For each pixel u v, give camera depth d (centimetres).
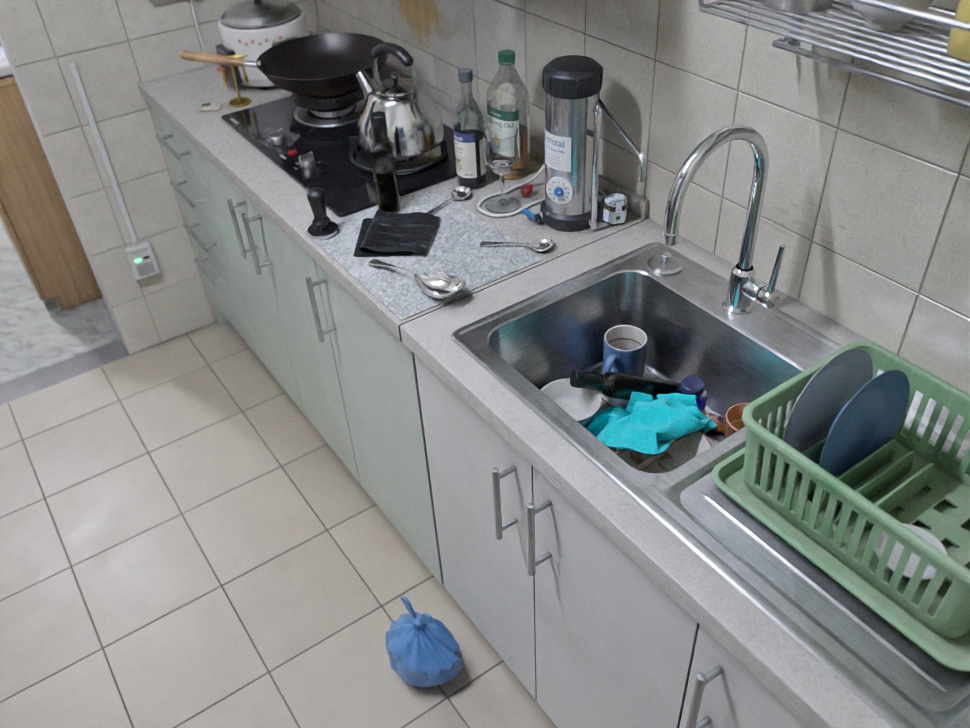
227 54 231.8
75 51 235.3
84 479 246.5
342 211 181.0
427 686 187.5
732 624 100.0
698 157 120.6
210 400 271.5
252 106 230.9
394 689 190.8
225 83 229.6
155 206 270.7
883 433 114.2
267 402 269.5
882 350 116.8
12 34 224.6
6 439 261.5
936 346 130.4
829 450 108.2
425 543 196.9
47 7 226.1
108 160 253.9
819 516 110.0
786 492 107.9
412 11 220.1
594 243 167.8
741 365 146.1
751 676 103.0
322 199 169.1
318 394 225.0
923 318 130.4
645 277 158.9
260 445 254.3
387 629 202.9
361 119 190.8
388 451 192.2
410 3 219.3
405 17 224.5
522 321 150.4
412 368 157.8
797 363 136.1
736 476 117.9
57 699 192.6
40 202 290.4
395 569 216.5
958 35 93.8
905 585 101.2
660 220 172.1
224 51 232.5
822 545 108.1
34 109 236.6
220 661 198.3
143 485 243.6
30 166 282.8
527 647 167.1
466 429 148.1
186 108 231.9
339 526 228.4
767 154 129.4
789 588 104.0
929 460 116.5
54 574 220.4
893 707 91.0
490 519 155.9
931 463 110.2
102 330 304.2
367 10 240.6
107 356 292.1
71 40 233.3
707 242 163.3
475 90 210.3
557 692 163.1
